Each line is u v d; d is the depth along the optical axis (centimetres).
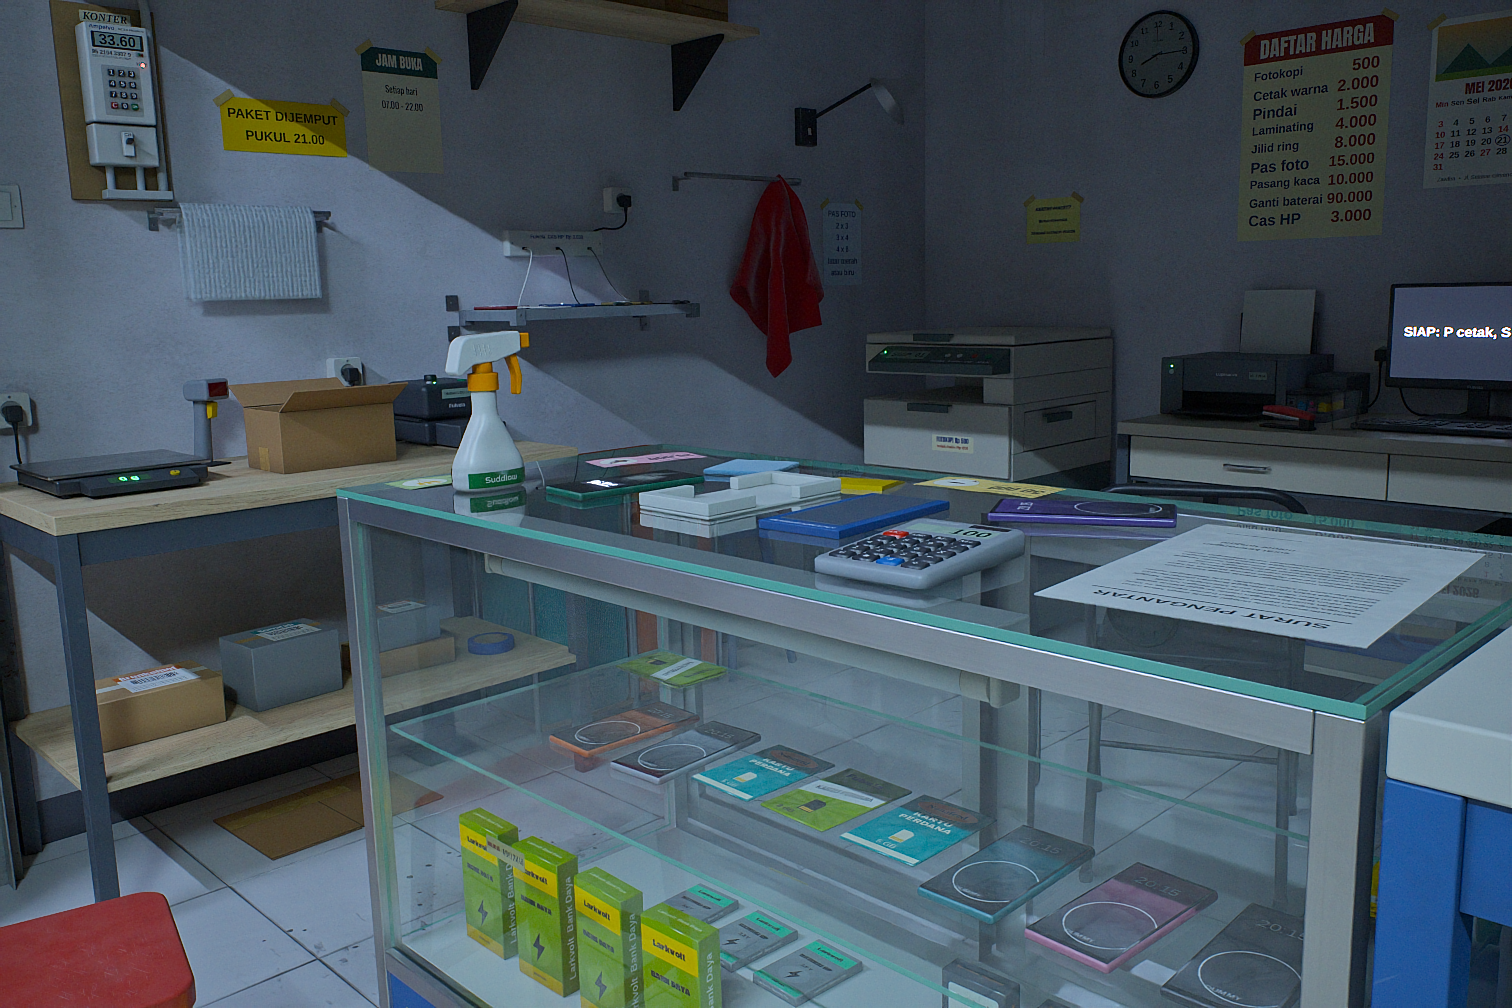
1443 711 59.5
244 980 213.6
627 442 372.5
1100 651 70.9
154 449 277.5
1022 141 427.5
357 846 264.7
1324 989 64.1
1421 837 59.6
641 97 363.1
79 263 263.0
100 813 223.9
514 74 332.5
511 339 134.7
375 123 306.1
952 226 453.0
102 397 268.9
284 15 288.0
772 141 402.1
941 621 78.9
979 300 449.0
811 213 418.3
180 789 289.2
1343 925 62.9
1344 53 349.6
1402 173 343.3
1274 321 368.7
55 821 270.9
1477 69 326.7
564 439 356.1
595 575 105.1
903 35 442.2
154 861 260.1
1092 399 403.2
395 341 316.0
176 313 277.9
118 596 275.3
